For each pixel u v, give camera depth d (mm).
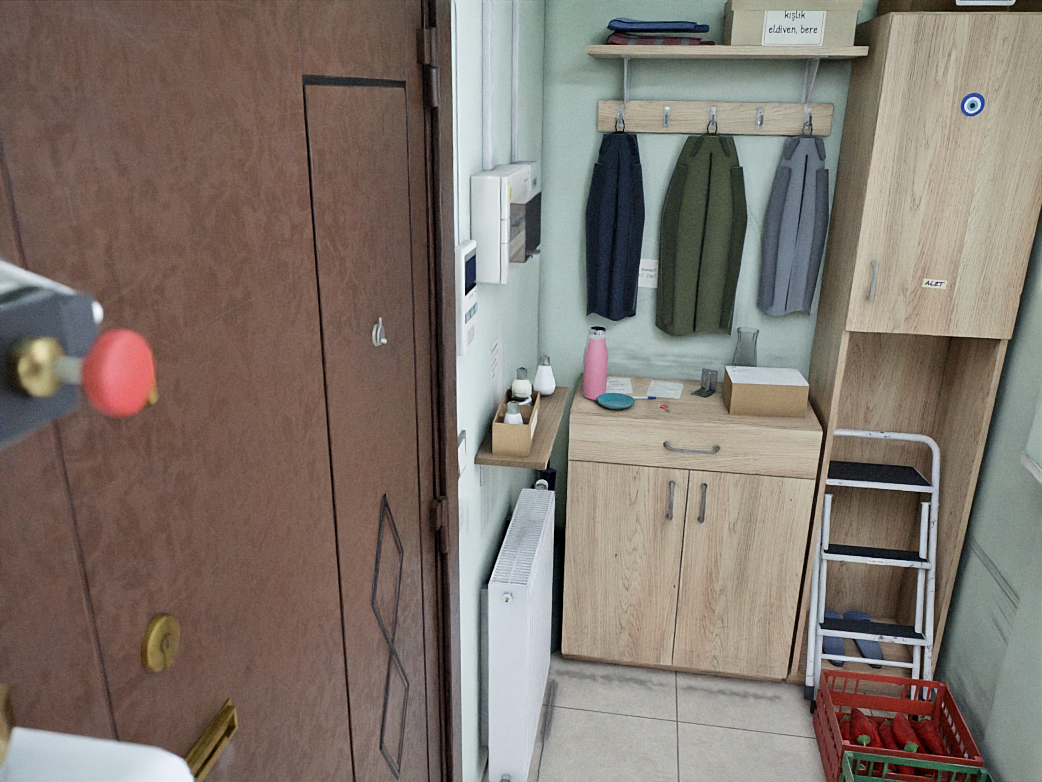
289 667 892
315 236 890
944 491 2499
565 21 2422
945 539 2465
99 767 329
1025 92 1956
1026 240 2064
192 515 675
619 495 2479
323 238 908
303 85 838
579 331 2731
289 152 809
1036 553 1967
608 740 2436
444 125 1308
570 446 2451
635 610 2604
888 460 2689
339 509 1013
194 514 678
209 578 709
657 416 2404
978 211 2059
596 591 2604
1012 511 2133
